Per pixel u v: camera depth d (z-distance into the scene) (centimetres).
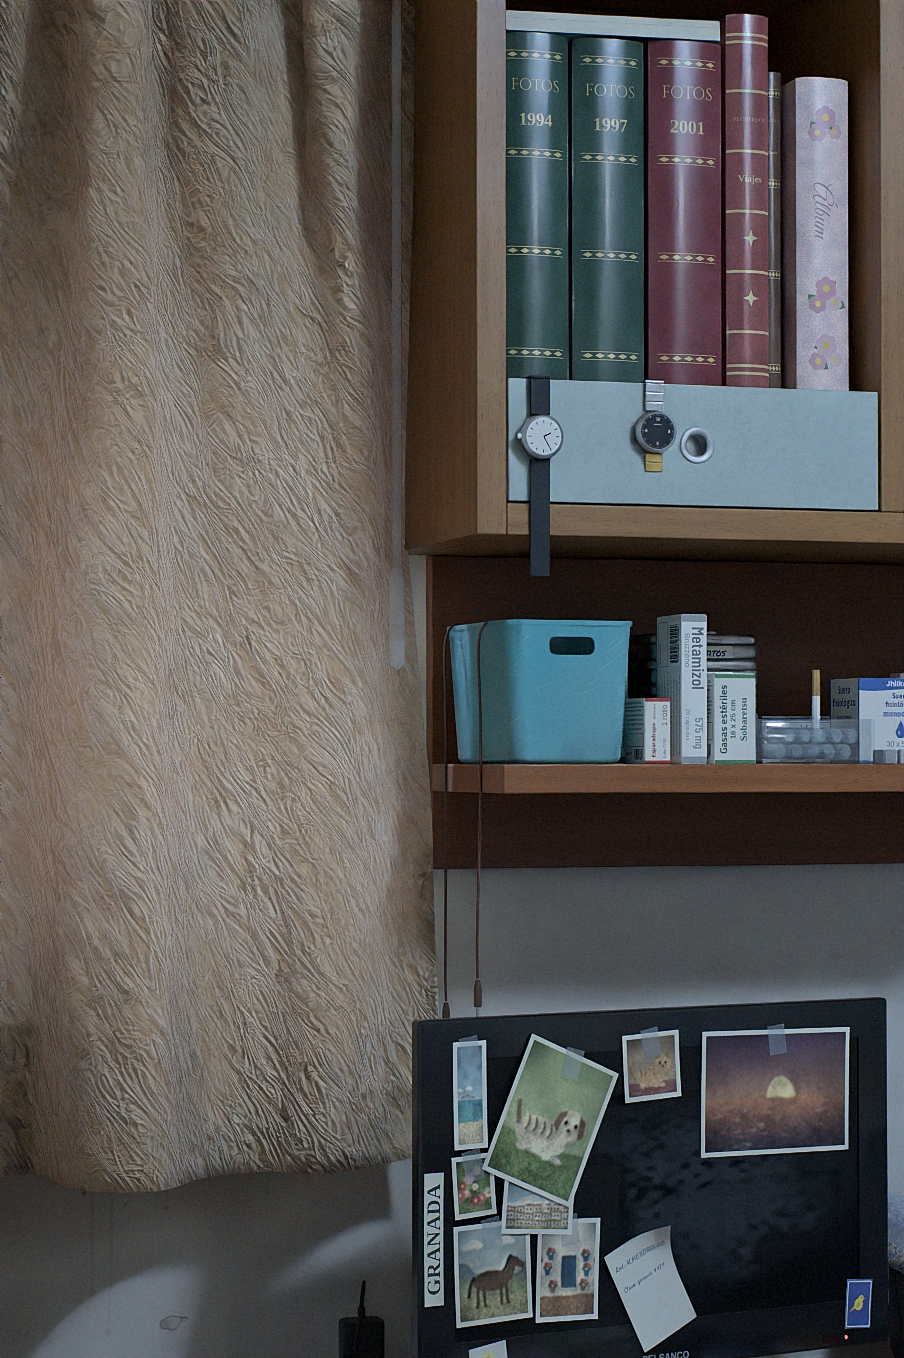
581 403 256.3
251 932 263.7
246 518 263.1
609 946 284.4
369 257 266.2
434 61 265.4
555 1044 256.7
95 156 253.6
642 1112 261.5
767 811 287.4
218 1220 272.6
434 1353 250.7
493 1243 253.5
